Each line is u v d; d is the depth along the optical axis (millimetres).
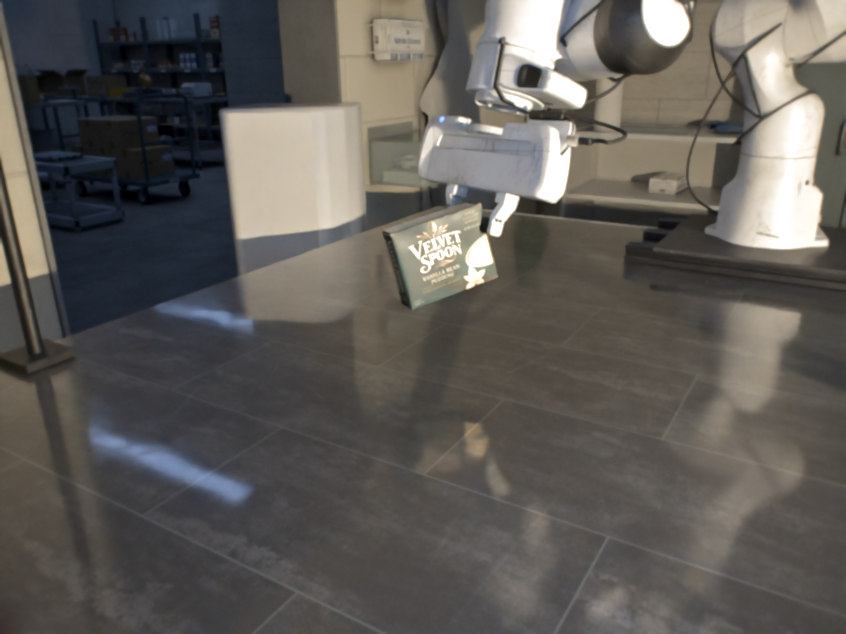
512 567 474
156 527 520
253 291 1048
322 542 501
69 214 5411
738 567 471
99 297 3800
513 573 469
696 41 3069
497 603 443
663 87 3196
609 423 658
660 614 432
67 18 10586
